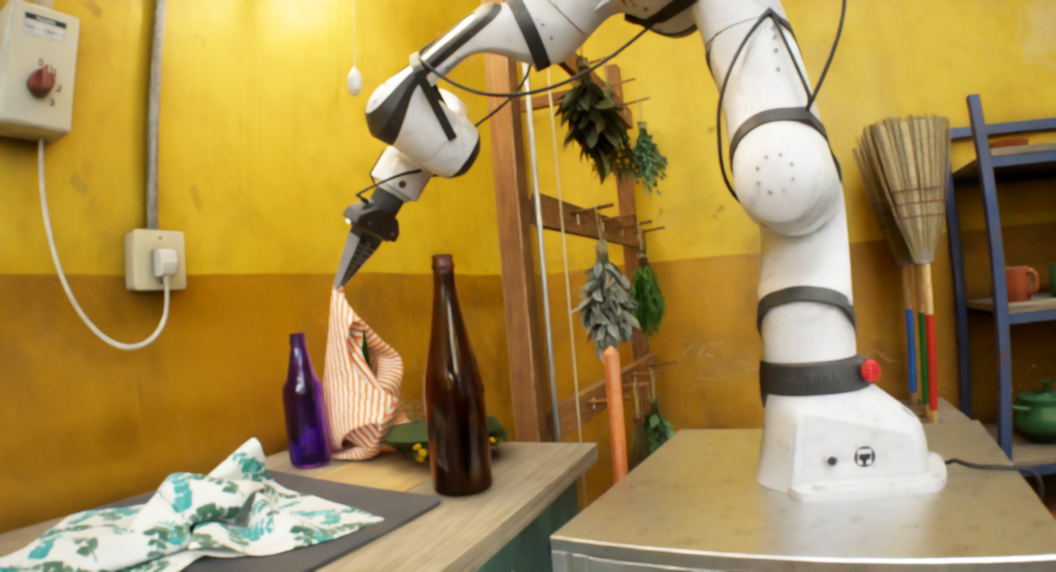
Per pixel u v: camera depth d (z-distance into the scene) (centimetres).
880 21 160.9
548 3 73.9
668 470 73.2
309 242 107.4
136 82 74.3
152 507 50.1
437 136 82.3
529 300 100.6
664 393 189.7
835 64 167.2
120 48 71.6
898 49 159.0
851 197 166.2
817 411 57.9
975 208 150.7
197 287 83.2
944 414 133.2
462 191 163.9
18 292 57.3
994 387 147.9
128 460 68.8
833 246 63.4
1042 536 36.5
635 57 193.5
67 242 64.0
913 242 129.5
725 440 84.1
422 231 143.7
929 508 47.4
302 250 105.5
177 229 80.5
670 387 188.9
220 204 88.5
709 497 61.3
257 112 96.9
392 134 80.3
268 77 99.6
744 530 51.1
